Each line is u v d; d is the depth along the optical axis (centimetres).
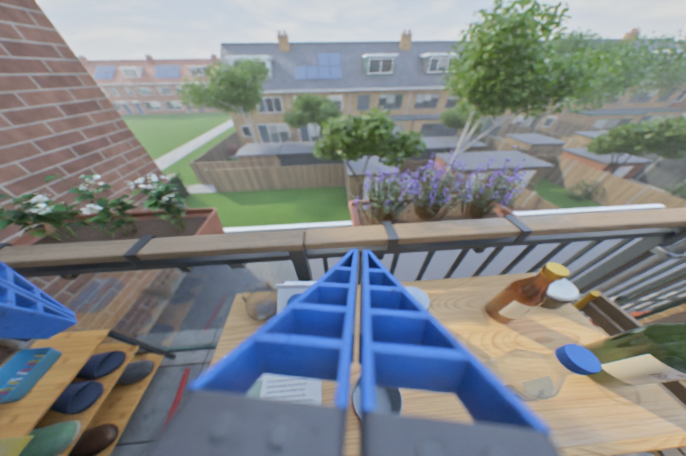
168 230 63.8
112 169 116.4
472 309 51.4
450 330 47.3
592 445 32.7
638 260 71.5
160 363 111.5
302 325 7.8
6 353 74.7
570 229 53.5
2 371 67.4
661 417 35.1
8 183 78.2
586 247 66.4
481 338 45.8
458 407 36.6
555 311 50.6
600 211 221.5
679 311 78.1
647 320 86.4
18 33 83.9
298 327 7.9
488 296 54.2
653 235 62.1
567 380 39.5
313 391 37.8
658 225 55.2
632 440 33.0
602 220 55.4
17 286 9.7
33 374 67.1
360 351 6.8
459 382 6.0
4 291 9.1
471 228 53.4
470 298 53.9
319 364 6.3
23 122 83.4
